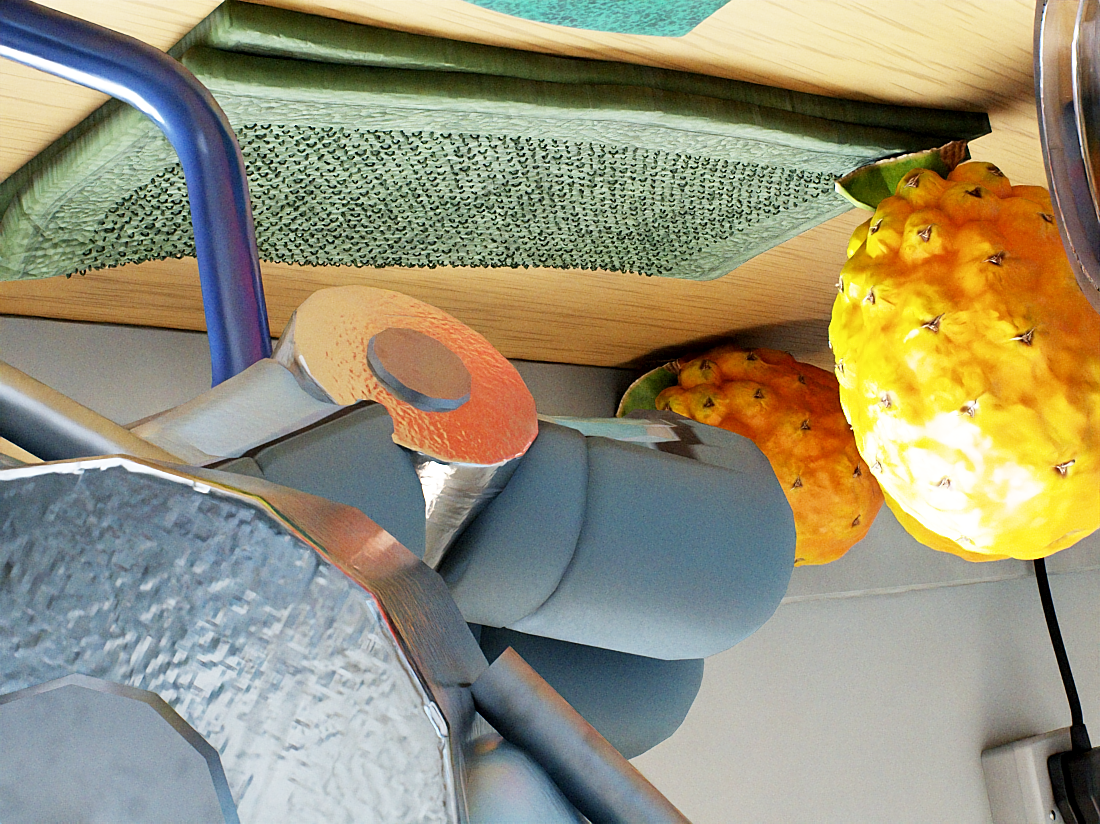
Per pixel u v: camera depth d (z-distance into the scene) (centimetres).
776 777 81.0
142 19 34.3
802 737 83.5
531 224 49.1
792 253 61.2
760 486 11.6
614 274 59.7
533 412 10.8
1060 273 42.7
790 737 82.7
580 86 40.2
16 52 26.6
